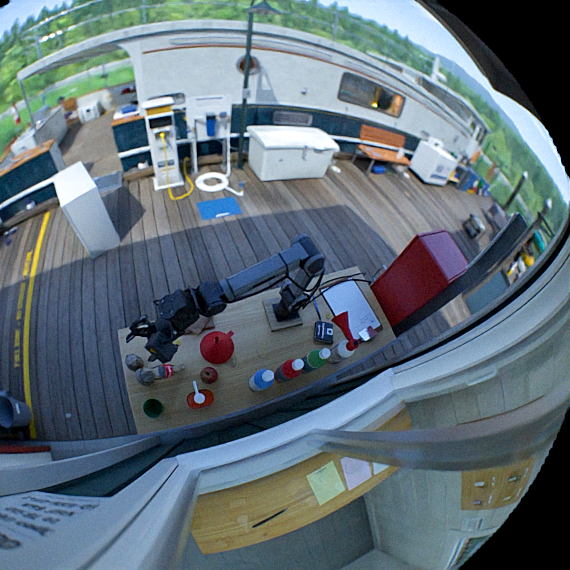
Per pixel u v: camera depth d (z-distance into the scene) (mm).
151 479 374
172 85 2070
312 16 46262
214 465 536
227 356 854
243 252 2277
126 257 2224
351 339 732
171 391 801
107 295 2014
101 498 261
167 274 2134
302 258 550
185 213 2534
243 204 2631
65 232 2413
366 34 45717
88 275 2114
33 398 1479
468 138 3071
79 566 54
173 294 534
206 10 39744
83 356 1723
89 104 4318
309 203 2709
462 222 3092
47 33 20618
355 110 2800
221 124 2402
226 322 941
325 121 3008
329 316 959
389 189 3148
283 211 2616
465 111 2495
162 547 138
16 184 2262
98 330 1845
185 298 535
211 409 775
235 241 2343
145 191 2748
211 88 2245
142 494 274
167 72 1880
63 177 1780
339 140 3387
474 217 2607
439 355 468
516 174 37354
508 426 54
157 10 32385
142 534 147
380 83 2199
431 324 1926
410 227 2687
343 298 1003
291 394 767
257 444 583
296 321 930
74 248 2286
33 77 25067
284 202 2686
